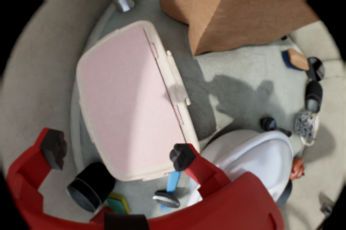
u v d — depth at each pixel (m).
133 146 0.127
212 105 0.186
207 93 0.182
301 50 0.131
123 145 0.127
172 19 0.153
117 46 0.104
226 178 0.062
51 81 0.101
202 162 0.070
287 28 0.053
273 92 0.178
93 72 0.109
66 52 0.111
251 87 0.178
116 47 0.104
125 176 0.140
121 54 0.107
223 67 0.173
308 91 0.149
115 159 0.131
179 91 0.118
